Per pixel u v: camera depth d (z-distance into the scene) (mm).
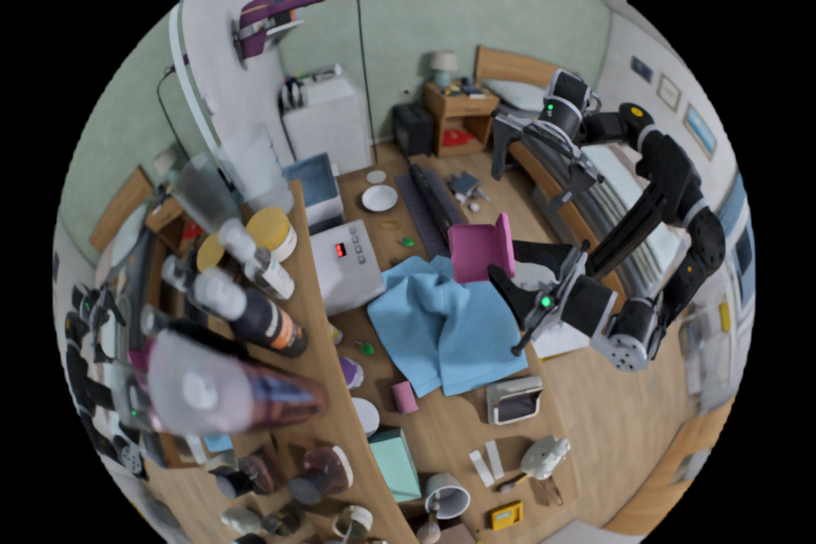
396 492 280
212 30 132
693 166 123
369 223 628
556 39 1061
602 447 887
